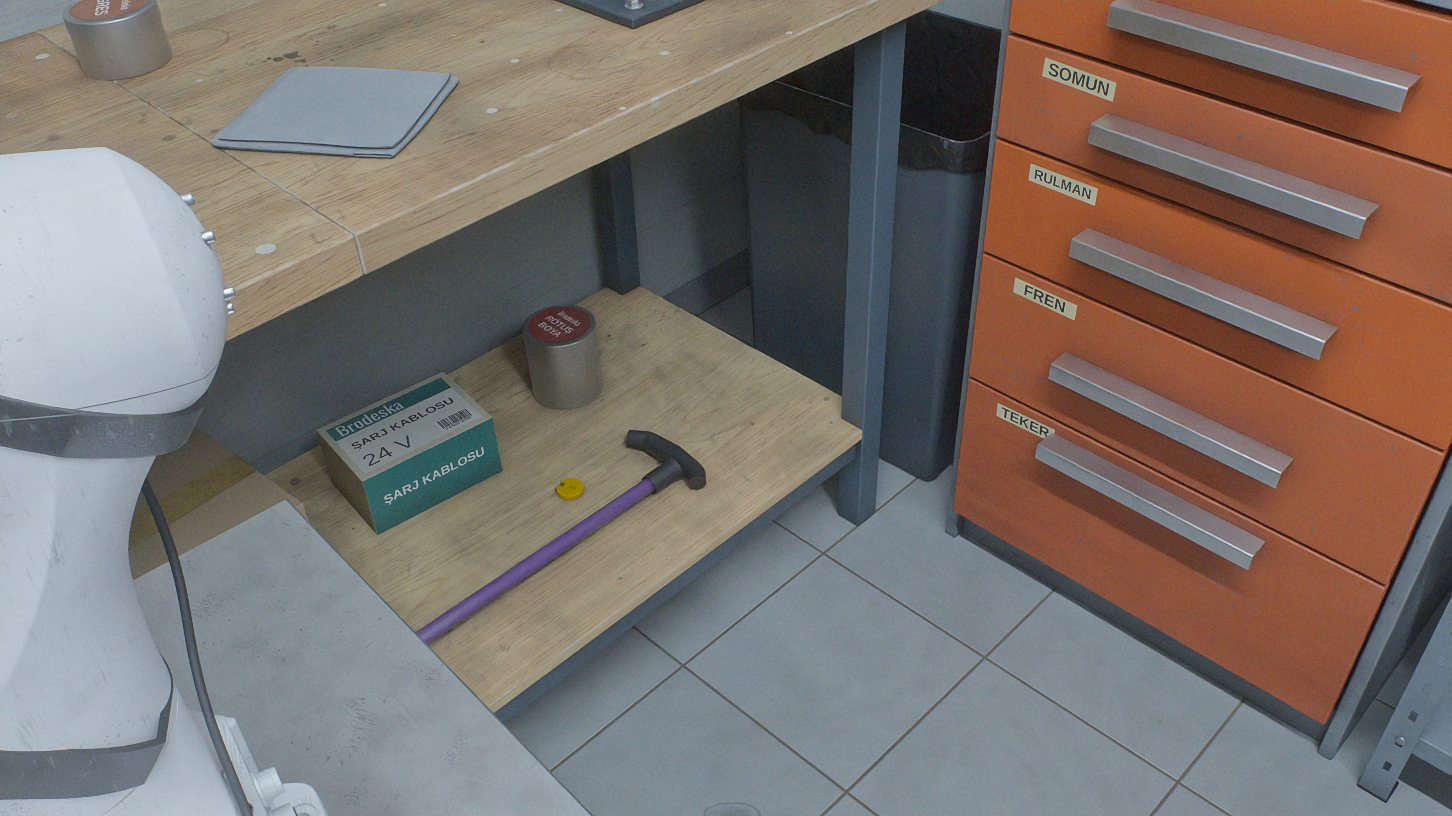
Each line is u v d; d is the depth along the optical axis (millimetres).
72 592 438
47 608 431
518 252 2013
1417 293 1211
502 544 1672
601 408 1892
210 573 792
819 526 1962
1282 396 1369
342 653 737
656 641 1790
